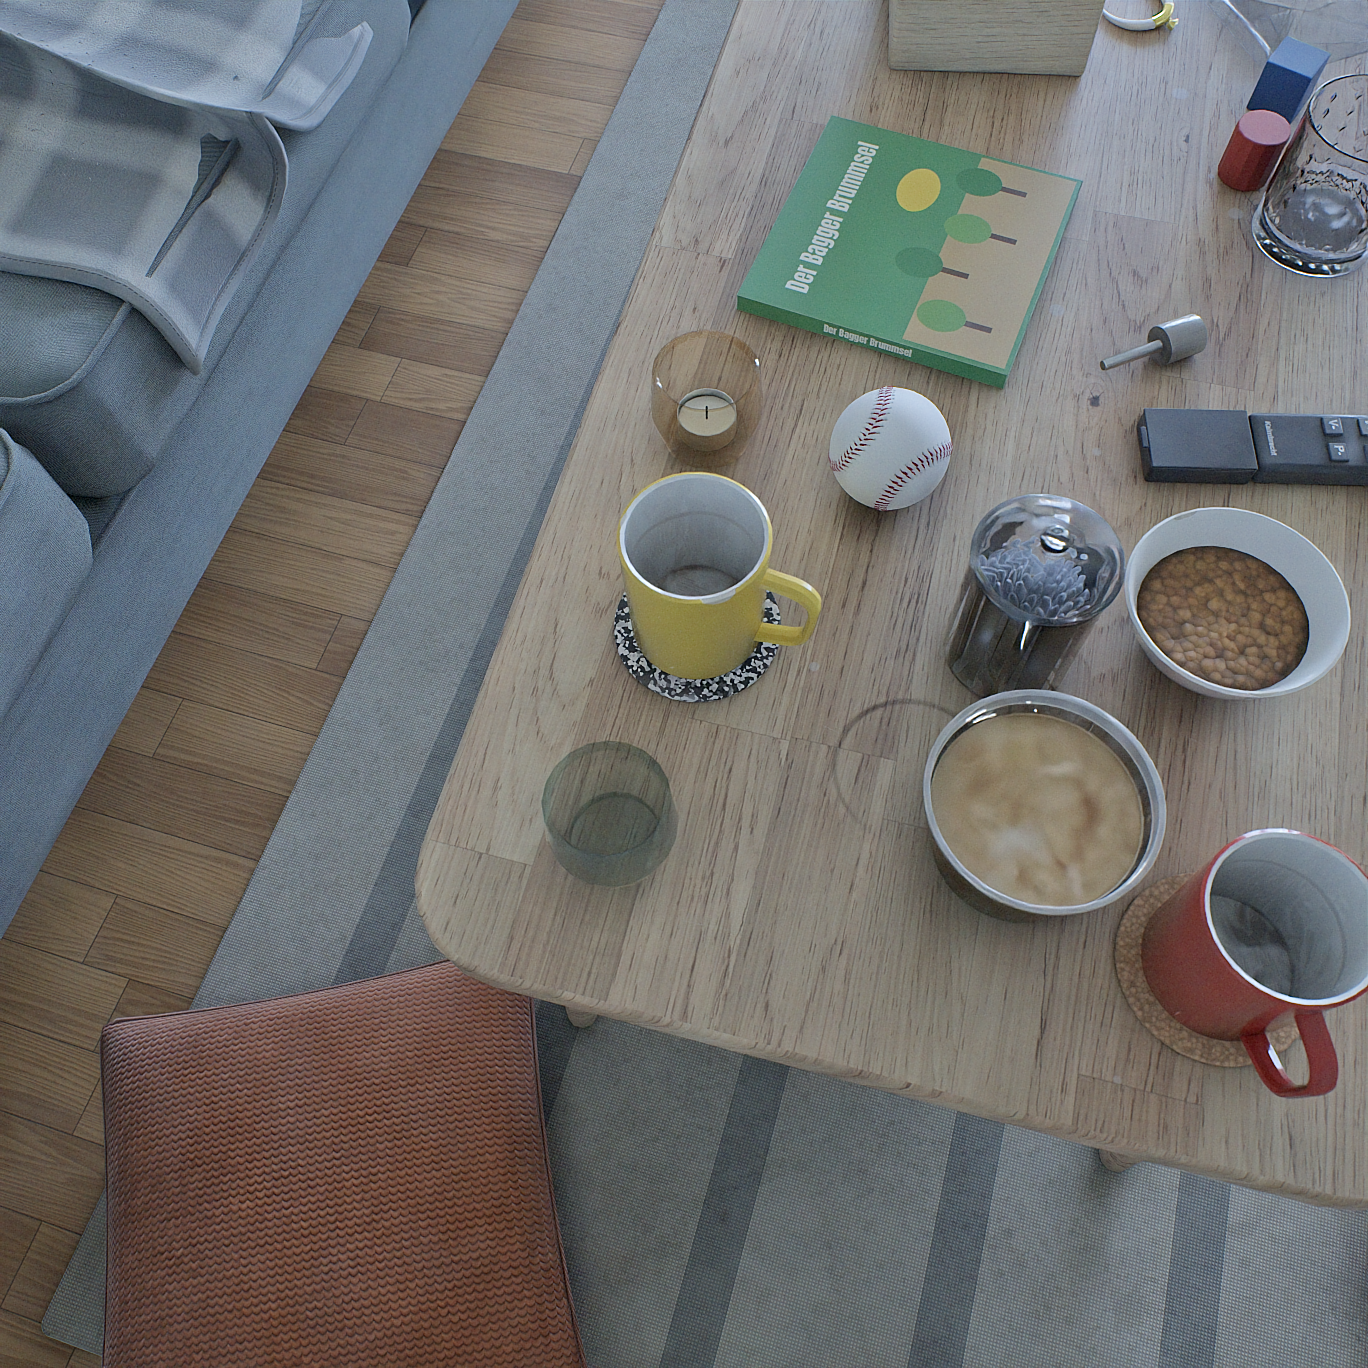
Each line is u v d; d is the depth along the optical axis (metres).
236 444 1.054
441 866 0.658
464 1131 0.887
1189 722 0.684
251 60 0.936
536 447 1.293
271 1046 0.915
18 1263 0.961
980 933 0.634
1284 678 0.656
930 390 0.793
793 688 0.699
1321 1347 0.906
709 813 0.667
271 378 1.082
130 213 0.856
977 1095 0.598
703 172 0.887
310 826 1.110
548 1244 0.891
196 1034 0.933
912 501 0.721
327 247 1.117
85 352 0.820
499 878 0.654
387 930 1.065
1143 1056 0.604
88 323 0.827
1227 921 0.621
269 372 1.076
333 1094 0.891
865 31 0.951
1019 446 0.771
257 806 1.127
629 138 1.499
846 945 0.633
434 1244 0.847
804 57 0.940
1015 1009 0.616
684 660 0.672
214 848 1.110
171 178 0.878
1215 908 0.624
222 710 1.172
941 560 0.735
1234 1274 0.929
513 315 1.385
